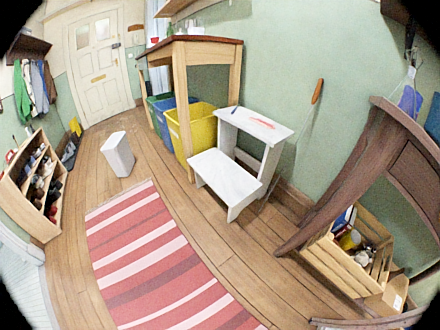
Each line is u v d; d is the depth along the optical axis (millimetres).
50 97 837
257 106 754
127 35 1307
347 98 362
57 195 690
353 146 423
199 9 595
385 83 197
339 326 169
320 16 230
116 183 963
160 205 853
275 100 644
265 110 725
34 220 321
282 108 636
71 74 1030
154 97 1311
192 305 455
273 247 688
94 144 1395
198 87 1111
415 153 84
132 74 1877
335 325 190
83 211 731
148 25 1305
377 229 348
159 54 566
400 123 90
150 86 2129
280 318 394
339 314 314
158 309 412
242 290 525
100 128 1741
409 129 76
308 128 573
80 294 312
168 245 673
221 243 709
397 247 260
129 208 812
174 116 973
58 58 642
